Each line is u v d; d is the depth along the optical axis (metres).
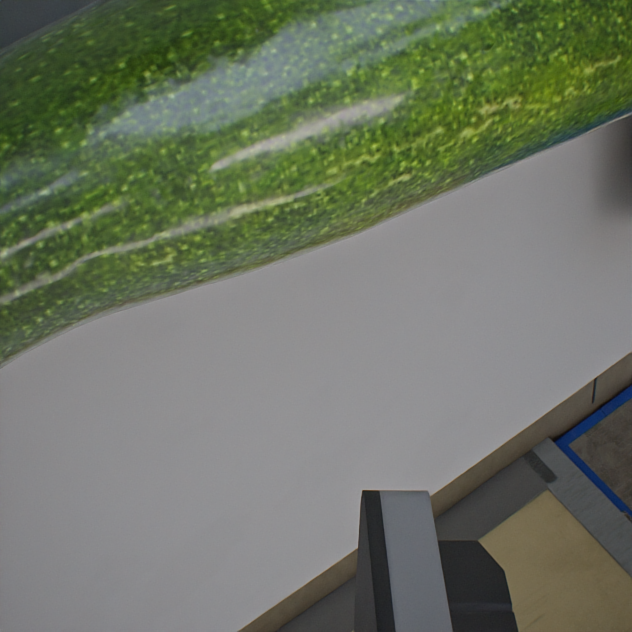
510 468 2.441
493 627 0.122
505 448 2.387
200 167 0.193
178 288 0.209
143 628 0.382
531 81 0.208
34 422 0.290
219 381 0.323
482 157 0.214
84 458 0.310
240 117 0.192
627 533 2.339
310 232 0.208
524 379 0.426
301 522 0.398
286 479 0.375
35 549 0.322
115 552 0.346
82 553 0.336
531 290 0.389
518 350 0.410
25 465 0.298
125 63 0.192
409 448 0.409
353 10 0.196
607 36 0.211
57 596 0.343
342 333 0.342
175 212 0.195
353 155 0.200
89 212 0.191
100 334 0.284
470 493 2.421
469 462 0.443
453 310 0.369
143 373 0.303
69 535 0.327
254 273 0.303
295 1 0.196
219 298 0.301
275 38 0.193
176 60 0.192
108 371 0.294
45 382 0.284
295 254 0.214
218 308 0.304
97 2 0.205
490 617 0.124
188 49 0.192
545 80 0.209
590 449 2.465
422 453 0.416
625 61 0.216
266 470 0.365
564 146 0.348
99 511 0.328
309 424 0.362
